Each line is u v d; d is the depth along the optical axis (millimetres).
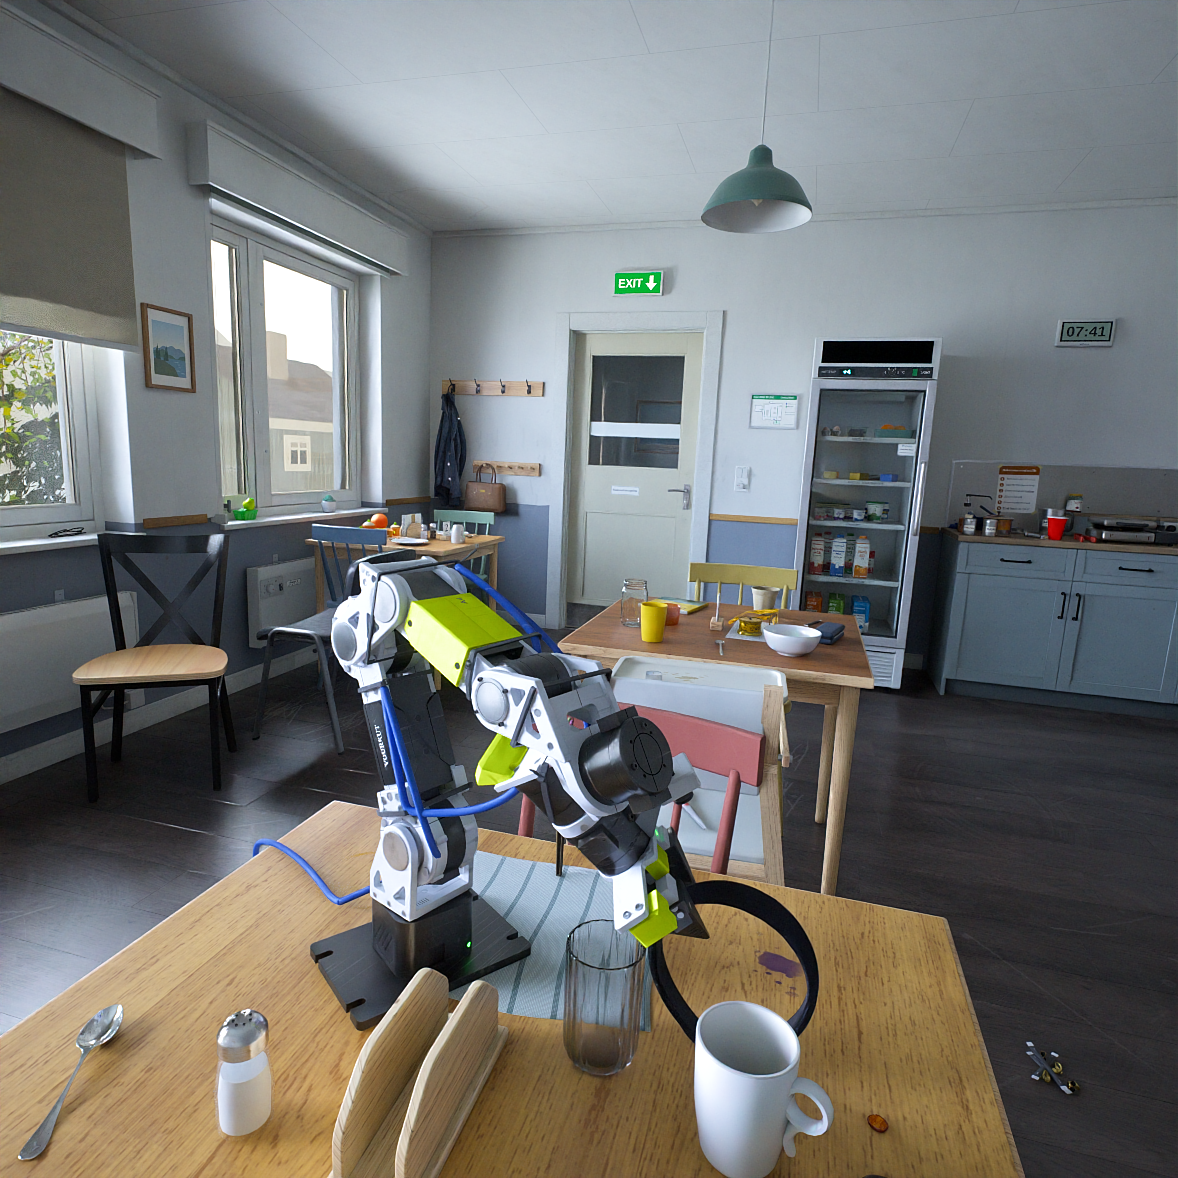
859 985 733
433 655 634
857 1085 615
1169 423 4178
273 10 2619
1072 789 3028
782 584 2829
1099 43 2611
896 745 3422
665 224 4730
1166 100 2985
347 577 2940
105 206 2832
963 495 4520
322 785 2774
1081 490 4343
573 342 5093
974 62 2759
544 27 2646
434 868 680
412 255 5006
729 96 3086
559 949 765
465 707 3680
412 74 3018
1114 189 3919
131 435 3070
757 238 4624
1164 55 2671
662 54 2788
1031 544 3946
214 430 3440
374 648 695
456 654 615
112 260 2878
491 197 4428
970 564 4064
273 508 4148
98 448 3102
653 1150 549
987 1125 583
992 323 4341
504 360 5204
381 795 698
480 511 5318
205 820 2485
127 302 2953
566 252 4967
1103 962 1959
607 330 5004
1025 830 2661
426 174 4104
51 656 2724
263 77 3100
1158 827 2732
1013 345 4329
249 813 2544
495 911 807
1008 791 2981
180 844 2333
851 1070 630
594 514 5286
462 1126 557
